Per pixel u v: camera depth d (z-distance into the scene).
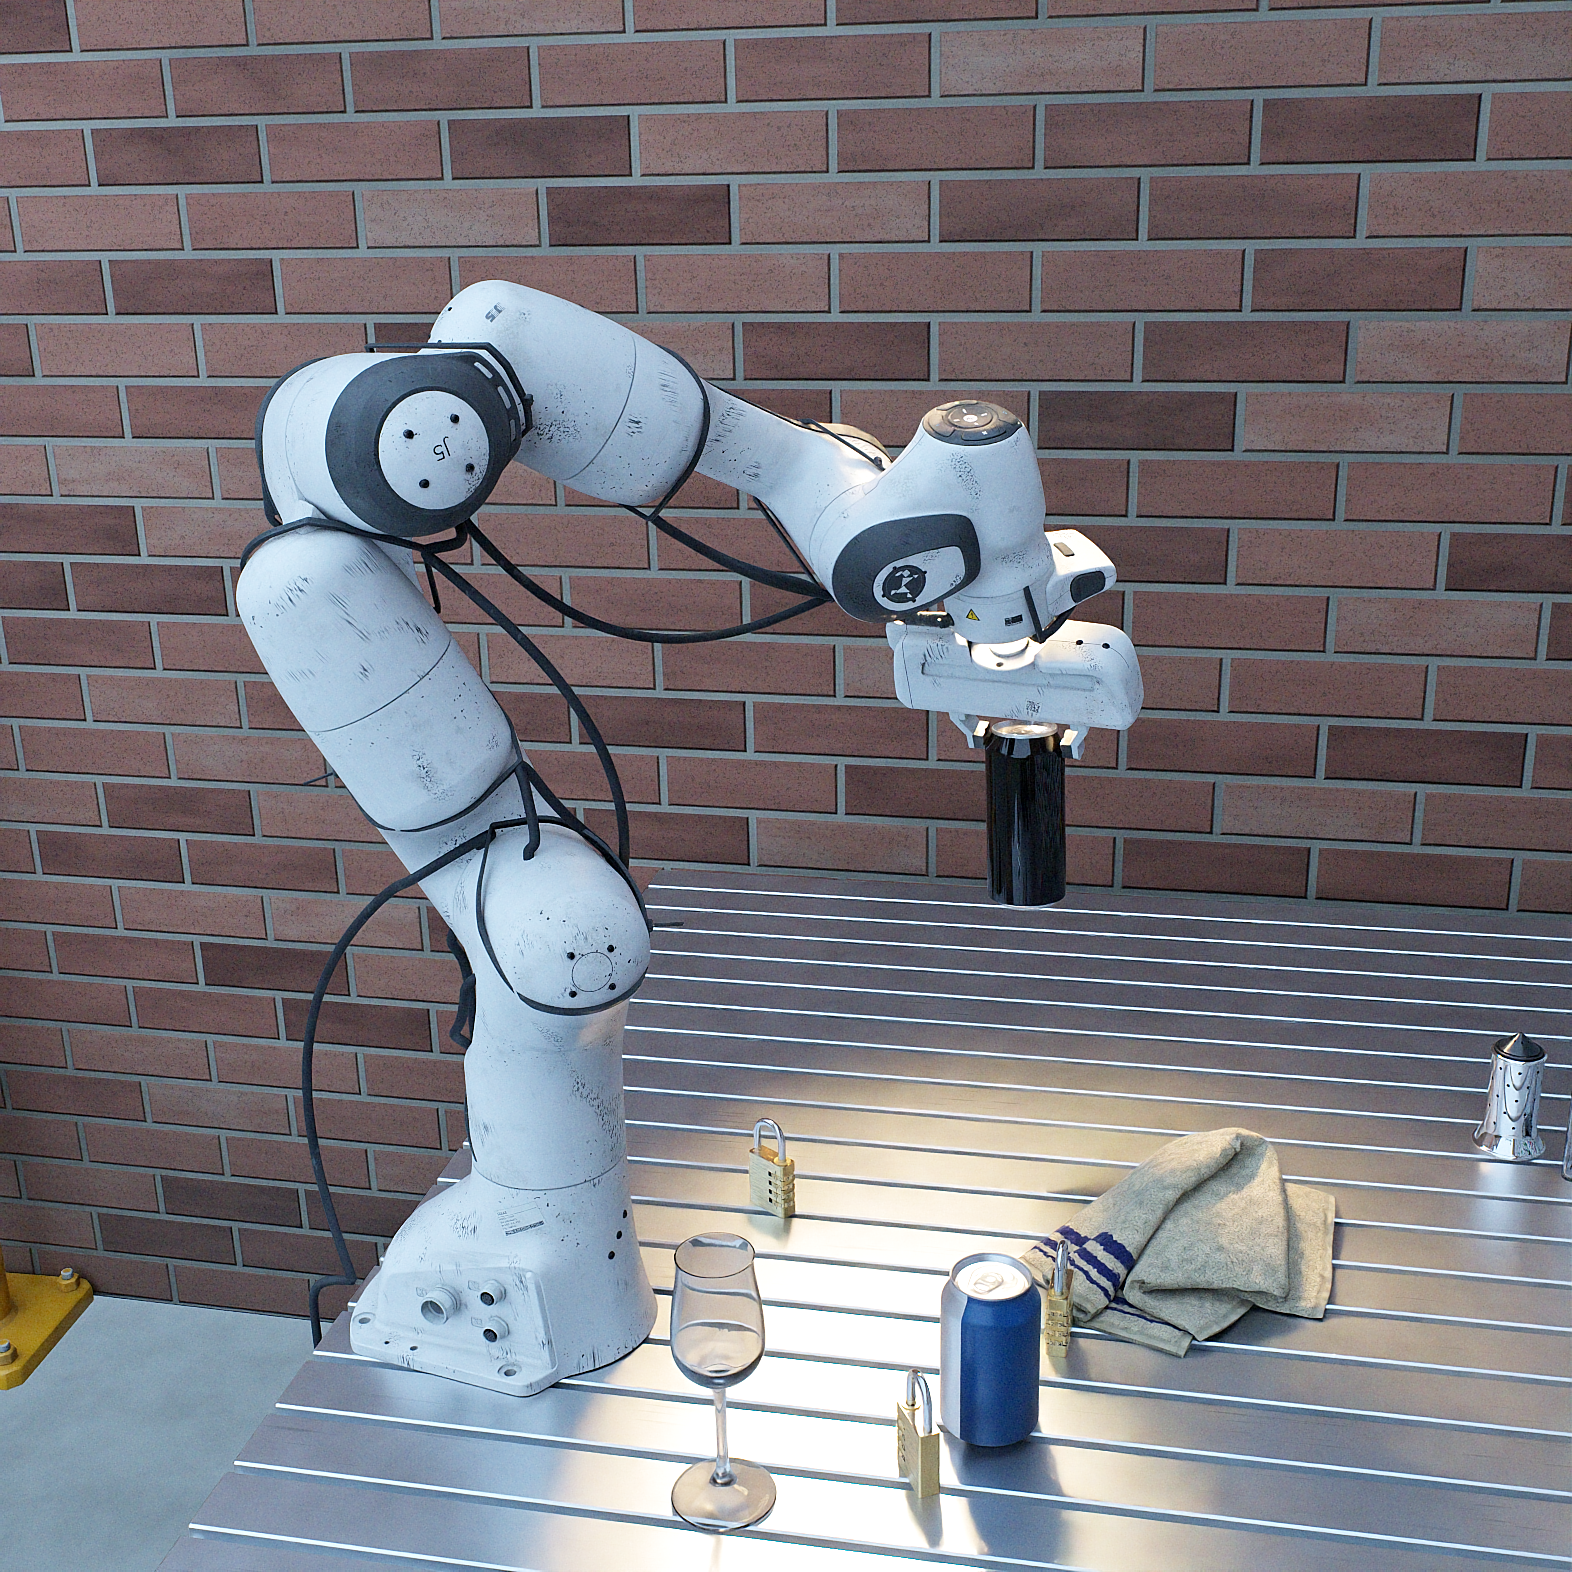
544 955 1.146
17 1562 2.242
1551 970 1.903
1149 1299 1.345
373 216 2.152
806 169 2.034
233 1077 2.586
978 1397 1.204
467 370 1.083
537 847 1.195
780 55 2.002
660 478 1.213
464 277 2.153
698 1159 1.582
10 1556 2.252
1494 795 2.096
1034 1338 1.203
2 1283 2.641
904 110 1.993
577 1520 1.167
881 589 1.325
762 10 1.991
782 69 2.006
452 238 2.141
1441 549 2.022
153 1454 2.424
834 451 1.385
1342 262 1.951
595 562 2.231
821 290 2.072
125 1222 2.710
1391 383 1.979
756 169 2.045
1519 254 1.913
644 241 2.096
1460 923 2.021
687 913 2.092
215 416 2.274
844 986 1.902
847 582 1.325
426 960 2.460
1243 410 2.019
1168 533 2.078
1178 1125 1.620
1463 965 1.919
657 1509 1.175
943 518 1.318
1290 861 2.170
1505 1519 1.152
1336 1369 1.295
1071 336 2.032
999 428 1.312
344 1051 2.534
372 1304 1.375
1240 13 1.895
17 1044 2.647
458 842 1.241
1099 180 1.975
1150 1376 1.292
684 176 2.064
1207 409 2.027
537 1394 1.287
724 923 2.062
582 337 1.159
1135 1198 1.434
